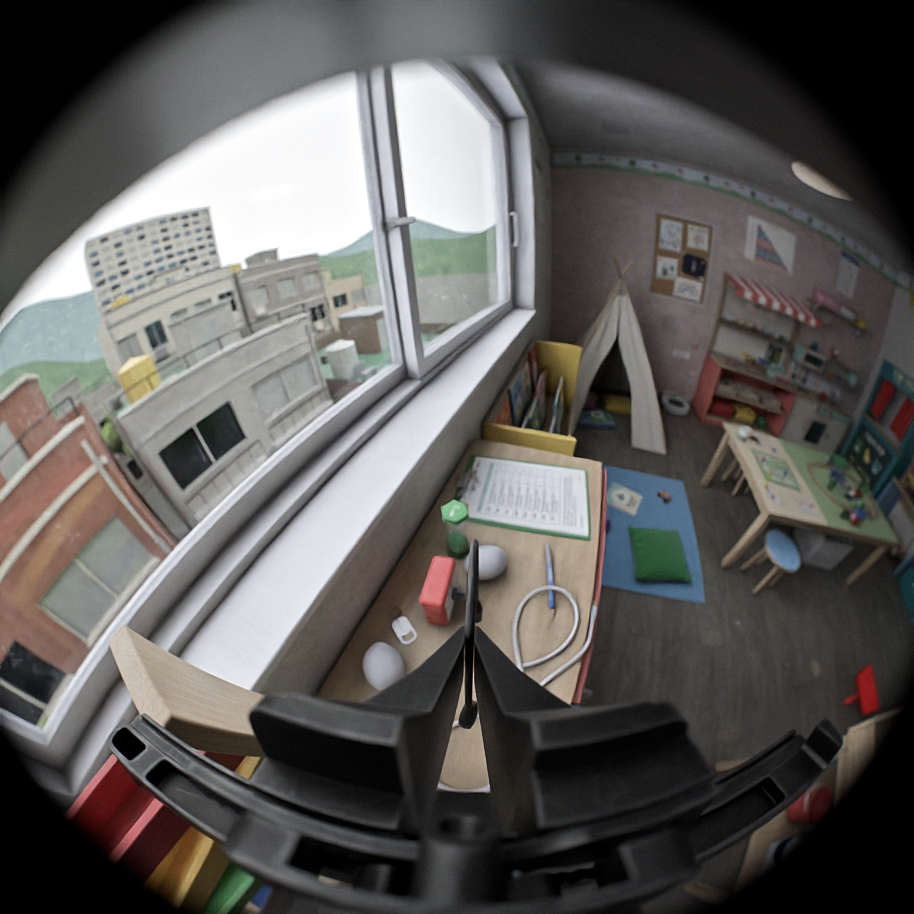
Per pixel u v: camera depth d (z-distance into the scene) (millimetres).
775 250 1159
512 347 1215
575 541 565
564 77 613
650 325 2275
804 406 1507
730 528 1305
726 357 2000
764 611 855
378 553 512
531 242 1353
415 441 597
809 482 855
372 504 468
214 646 271
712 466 1489
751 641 777
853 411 1257
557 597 476
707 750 506
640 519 1491
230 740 65
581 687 358
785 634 708
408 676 67
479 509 657
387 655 371
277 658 277
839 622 545
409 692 59
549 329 2719
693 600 1044
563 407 1751
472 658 96
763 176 732
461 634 97
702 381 2217
